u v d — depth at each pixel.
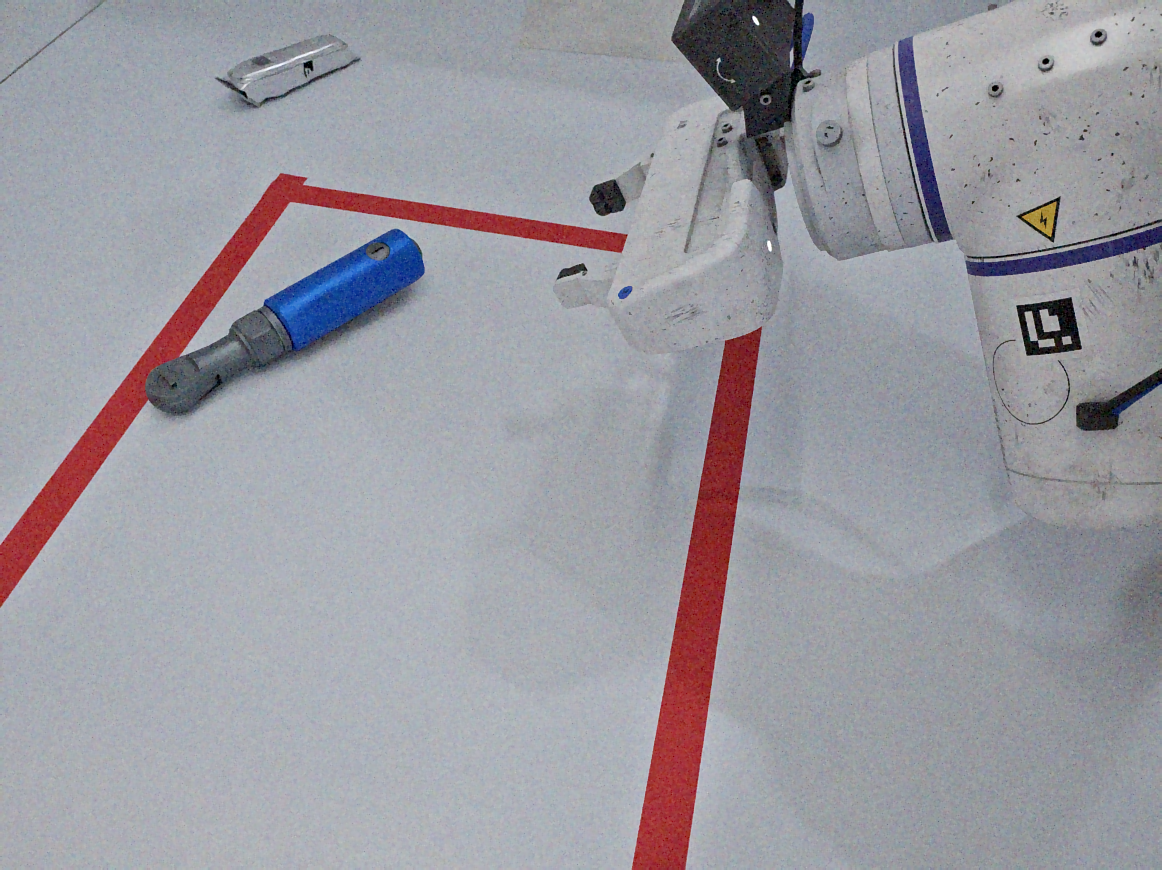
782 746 0.494
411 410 0.637
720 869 0.452
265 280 0.718
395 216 0.777
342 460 0.606
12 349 0.658
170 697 0.496
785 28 0.429
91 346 0.663
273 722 0.490
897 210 0.428
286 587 0.543
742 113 0.524
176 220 0.761
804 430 0.642
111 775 0.467
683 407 0.651
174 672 0.505
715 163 0.502
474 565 0.559
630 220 0.789
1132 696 0.522
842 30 1.037
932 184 0.414
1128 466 0.417
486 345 0.682
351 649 0.519
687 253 0.444
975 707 0.513
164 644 0.516
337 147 0.840
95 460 0.597
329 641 0.522
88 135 0.836
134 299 0.697
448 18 1.012
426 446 0.617
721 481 0.609
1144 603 0.562
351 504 0.584
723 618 0.543
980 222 0.423
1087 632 0.547
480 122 0.878
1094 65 0.373
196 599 0.535
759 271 0.435
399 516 0.579
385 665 0.514
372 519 0.577
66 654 0.509
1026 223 0.405
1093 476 0.425
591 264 0.748
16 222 0.751
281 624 0.527
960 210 0.421
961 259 0.775
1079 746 0.501
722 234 0.426
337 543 0.564
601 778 0.478
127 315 0.686
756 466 0.619
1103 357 0.406
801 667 0.525
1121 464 0.418
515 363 0.671
